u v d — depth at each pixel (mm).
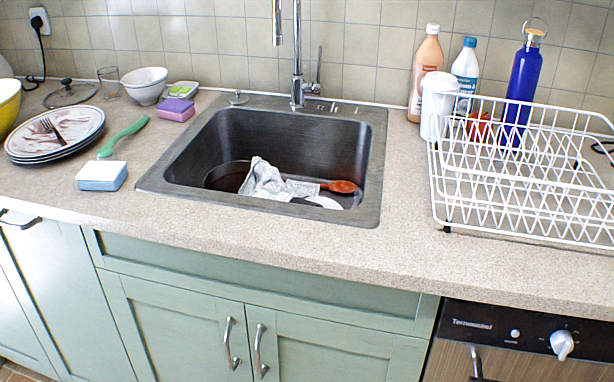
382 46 1048
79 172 794
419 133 997
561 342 639
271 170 954
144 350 1008
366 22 1028
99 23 1209
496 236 689
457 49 1004
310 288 753
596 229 699
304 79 1077
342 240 684
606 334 635
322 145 1105
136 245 818
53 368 1240
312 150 1119
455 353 746
